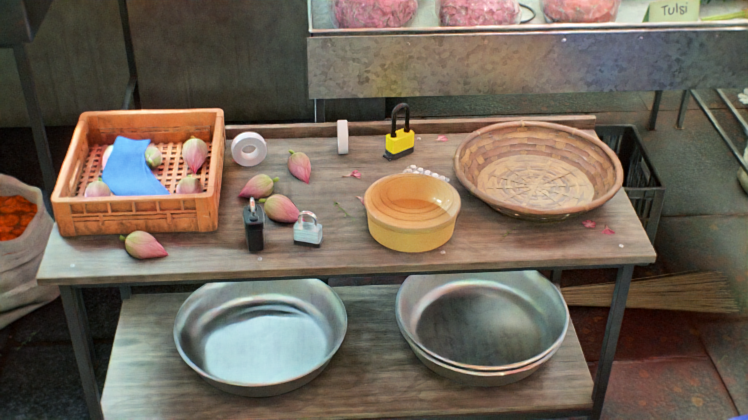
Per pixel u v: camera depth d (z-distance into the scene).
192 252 1.770
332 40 2.021
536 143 2.051
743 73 2.143
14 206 2.693
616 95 3.713
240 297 2.278
